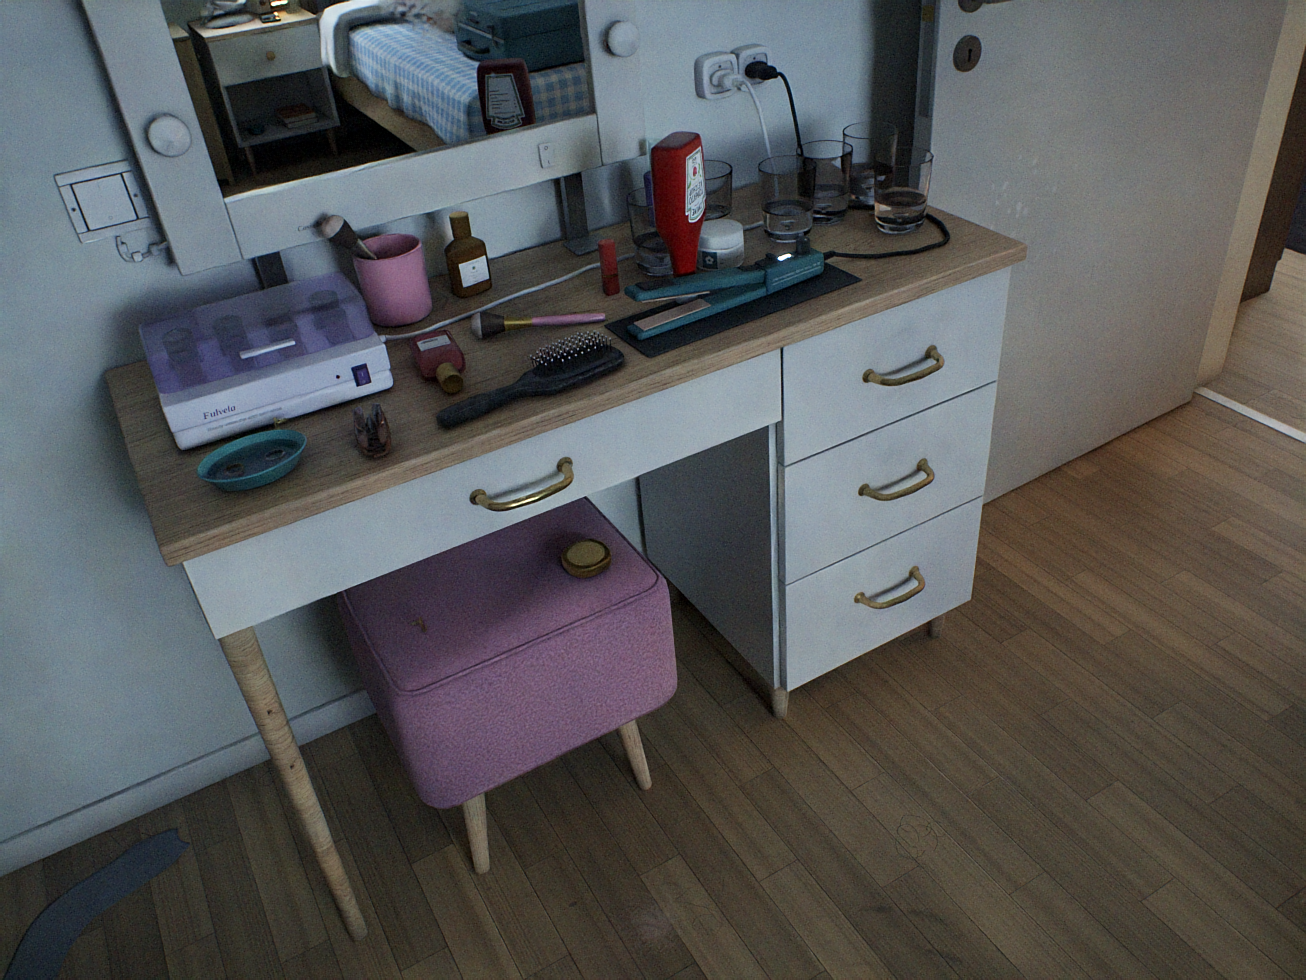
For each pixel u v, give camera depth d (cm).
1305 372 254.5
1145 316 220.7
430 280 151.8
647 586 142.6
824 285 139.6
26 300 130.0
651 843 160.5
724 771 170.6
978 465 166.4
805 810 163.2
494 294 146.2
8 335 130.8
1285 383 251.2
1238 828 154.8
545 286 146.4
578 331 134.9
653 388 124.9
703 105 164.2
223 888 160.0
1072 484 225.5
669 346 129.1
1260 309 281.6
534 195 157.1
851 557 161.3
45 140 123.2
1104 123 186.0
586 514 154.6
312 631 173.7
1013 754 168.8
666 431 130.9
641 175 164.5
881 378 142.4
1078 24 171.5
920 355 147.6
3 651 149.3
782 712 177.8
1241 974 137.3
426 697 130.6
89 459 142.8
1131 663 182.7
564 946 147.9
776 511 150.9
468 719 135.1
